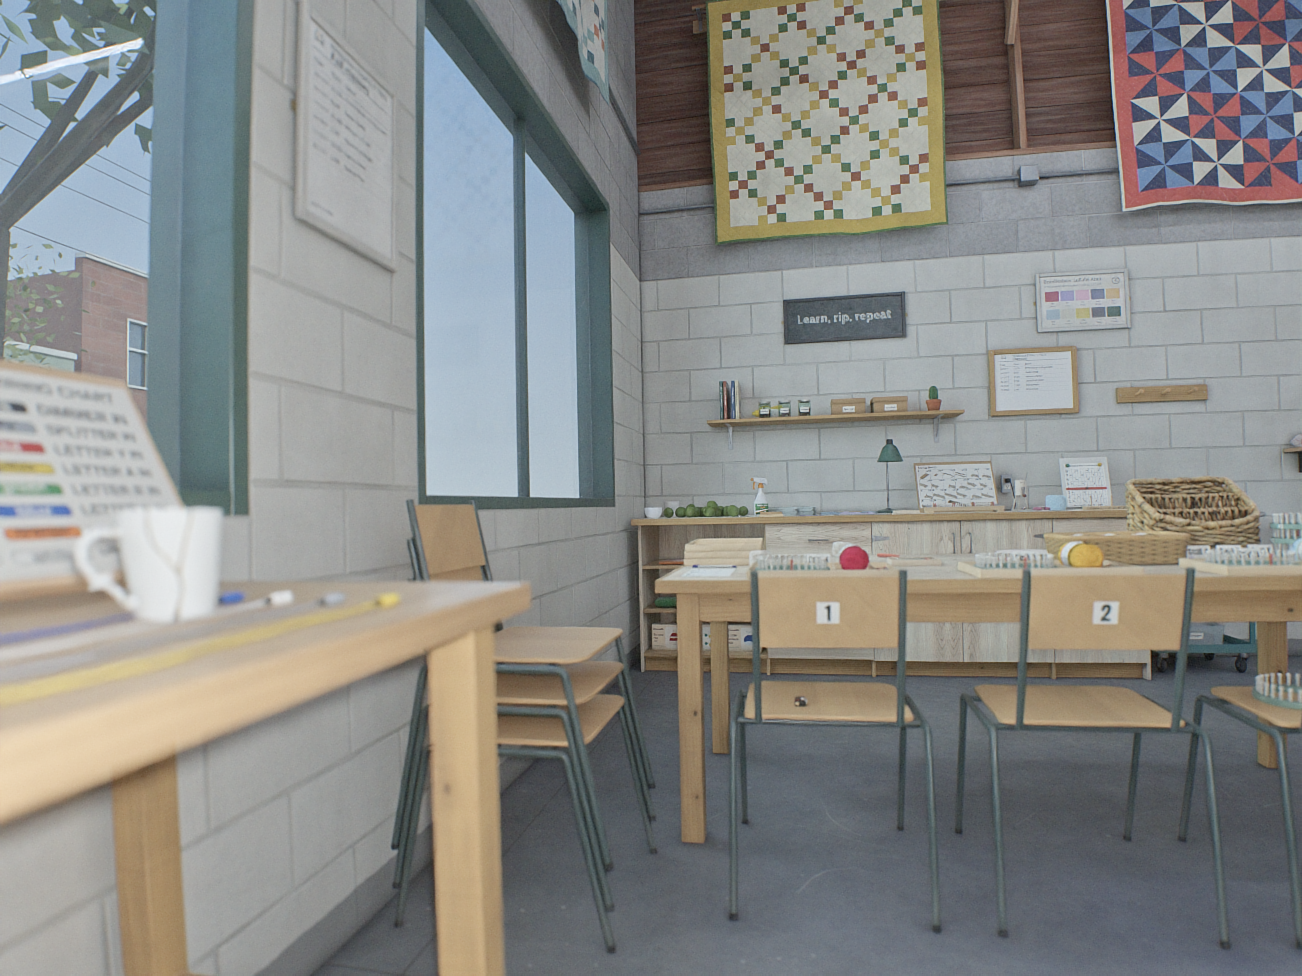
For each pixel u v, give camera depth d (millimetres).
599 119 3810
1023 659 1556
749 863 1867
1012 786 2306
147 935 953
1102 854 1828
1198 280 4032
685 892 1731
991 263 4271
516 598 886
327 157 1525
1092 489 3972
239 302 1288
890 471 4382
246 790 1271
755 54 4457
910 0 4258
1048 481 4195
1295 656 3904
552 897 1719
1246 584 1674
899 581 1582
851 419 4317
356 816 1590
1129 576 1479
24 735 310
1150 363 4085
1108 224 4136
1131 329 4107
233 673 437
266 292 1357
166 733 386
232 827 1233
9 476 791
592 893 1735
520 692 1627
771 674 3964
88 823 971
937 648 3757
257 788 1298
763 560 2011
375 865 1654
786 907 1652
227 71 1280
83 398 949
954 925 1550
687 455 4638
